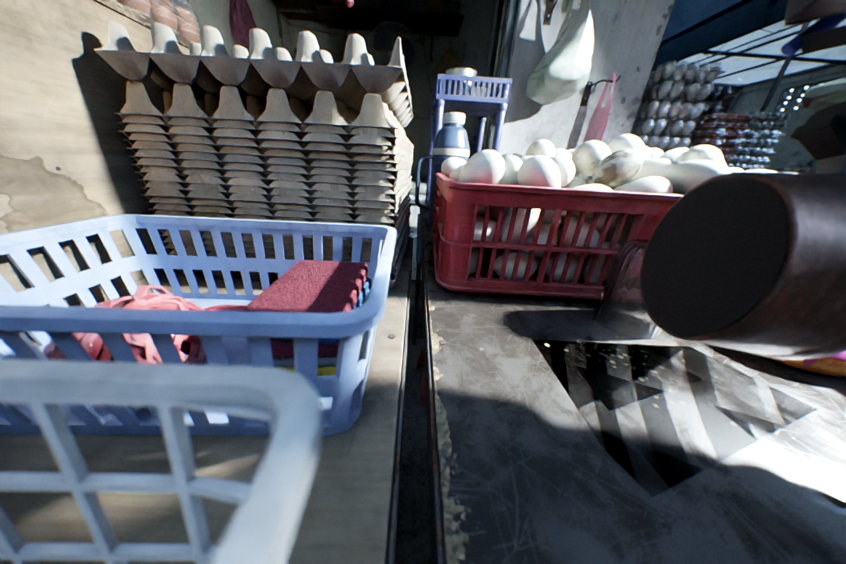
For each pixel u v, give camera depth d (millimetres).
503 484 152
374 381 219
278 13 2543
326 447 167
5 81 224
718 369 255
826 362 242
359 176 306
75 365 74
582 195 310
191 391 72
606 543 130
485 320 316
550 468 162
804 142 183
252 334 119
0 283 202
